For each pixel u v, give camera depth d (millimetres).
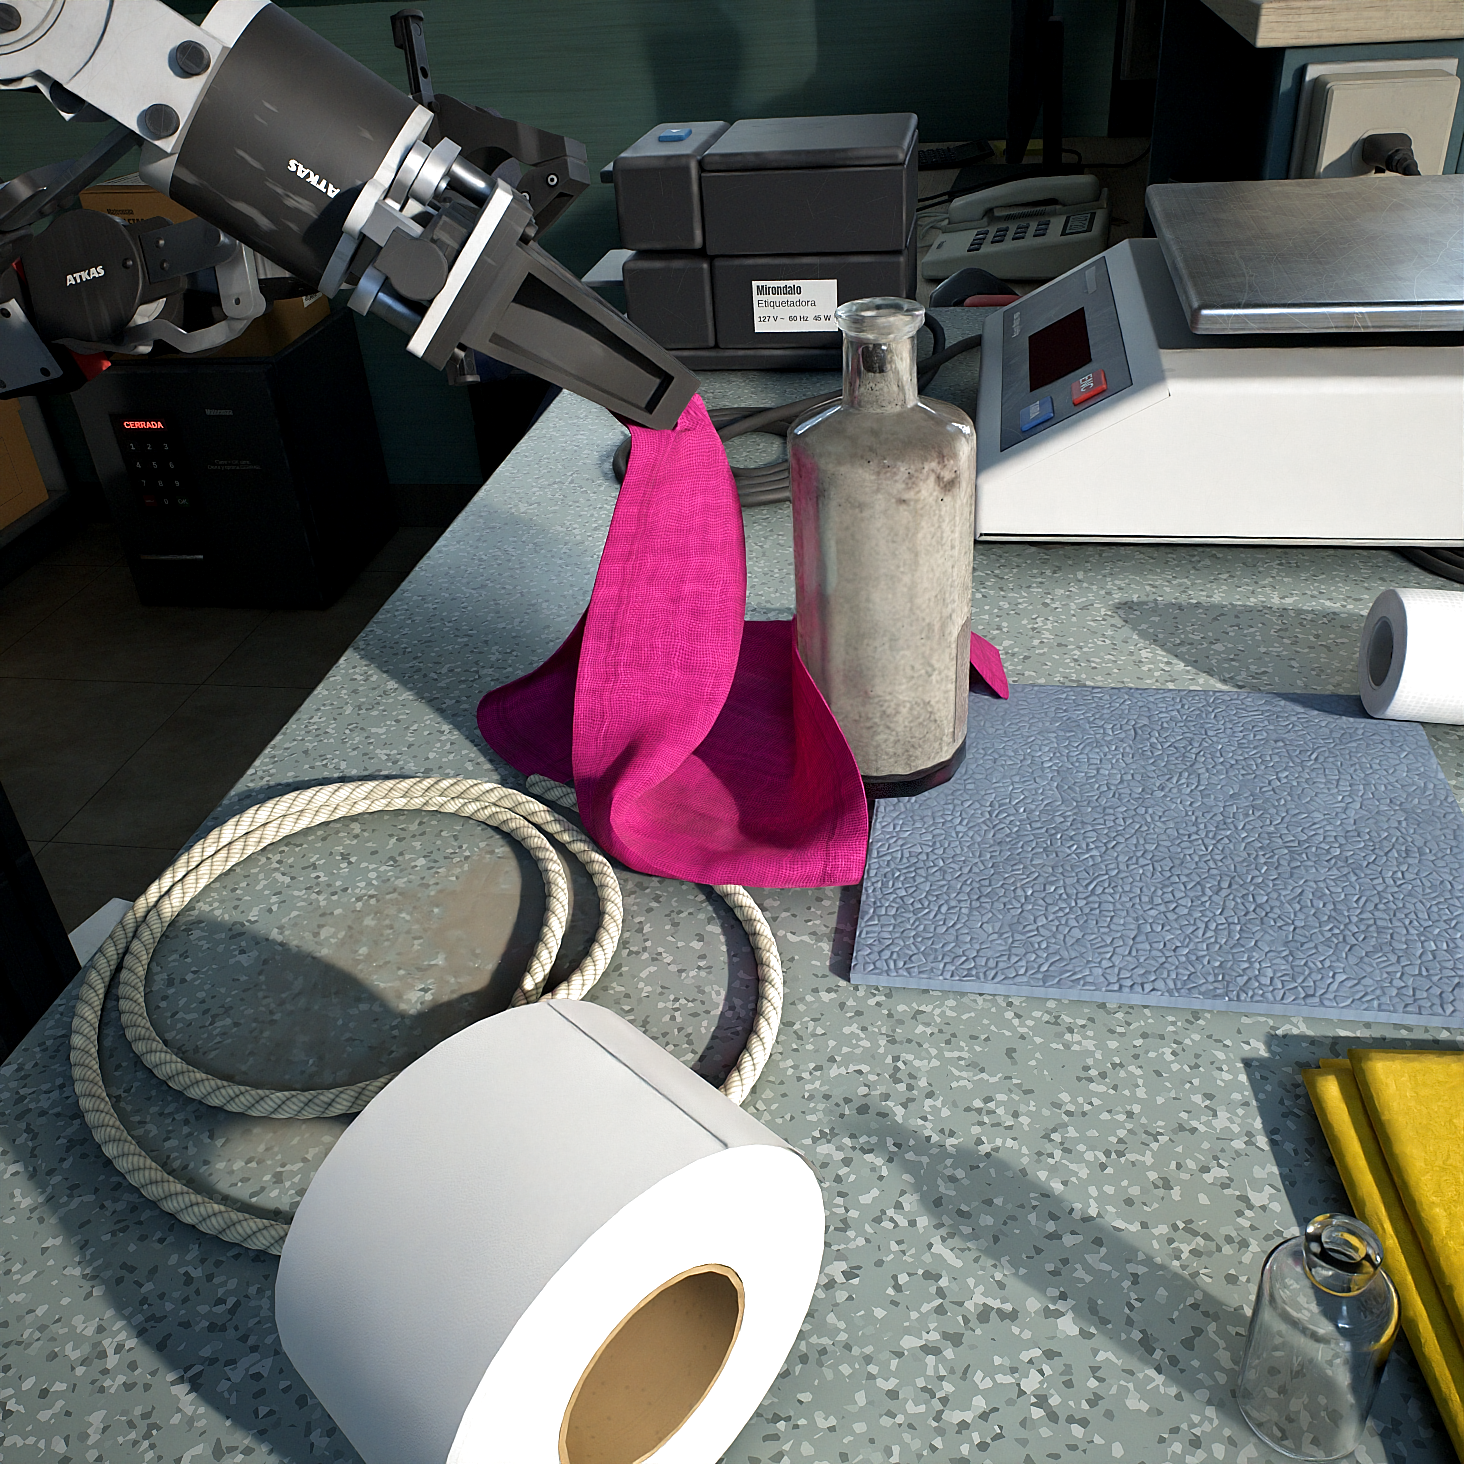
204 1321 300
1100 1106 334
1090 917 387
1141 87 2158
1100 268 707
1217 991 360
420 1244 218
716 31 2303
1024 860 411
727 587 430
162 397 2423
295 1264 233
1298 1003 354
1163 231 629
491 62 2393
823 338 809
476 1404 202
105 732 2285
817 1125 335
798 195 767
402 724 509
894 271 781
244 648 2509
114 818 2066
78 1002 381
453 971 391
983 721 478
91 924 1101
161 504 2543
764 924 391
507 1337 203
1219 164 1542
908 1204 314
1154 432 544
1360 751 448
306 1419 279
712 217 782
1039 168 1967
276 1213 323
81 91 314
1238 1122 327
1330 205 642
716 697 436
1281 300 519
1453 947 368
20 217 349
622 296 2580
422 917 412
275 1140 342
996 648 519
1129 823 423
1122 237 1654
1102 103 2261
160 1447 276
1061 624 541
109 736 2273
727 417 752
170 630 2591
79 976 400
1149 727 468
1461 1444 252
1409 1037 347
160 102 317
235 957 403
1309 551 581
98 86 314
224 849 438
